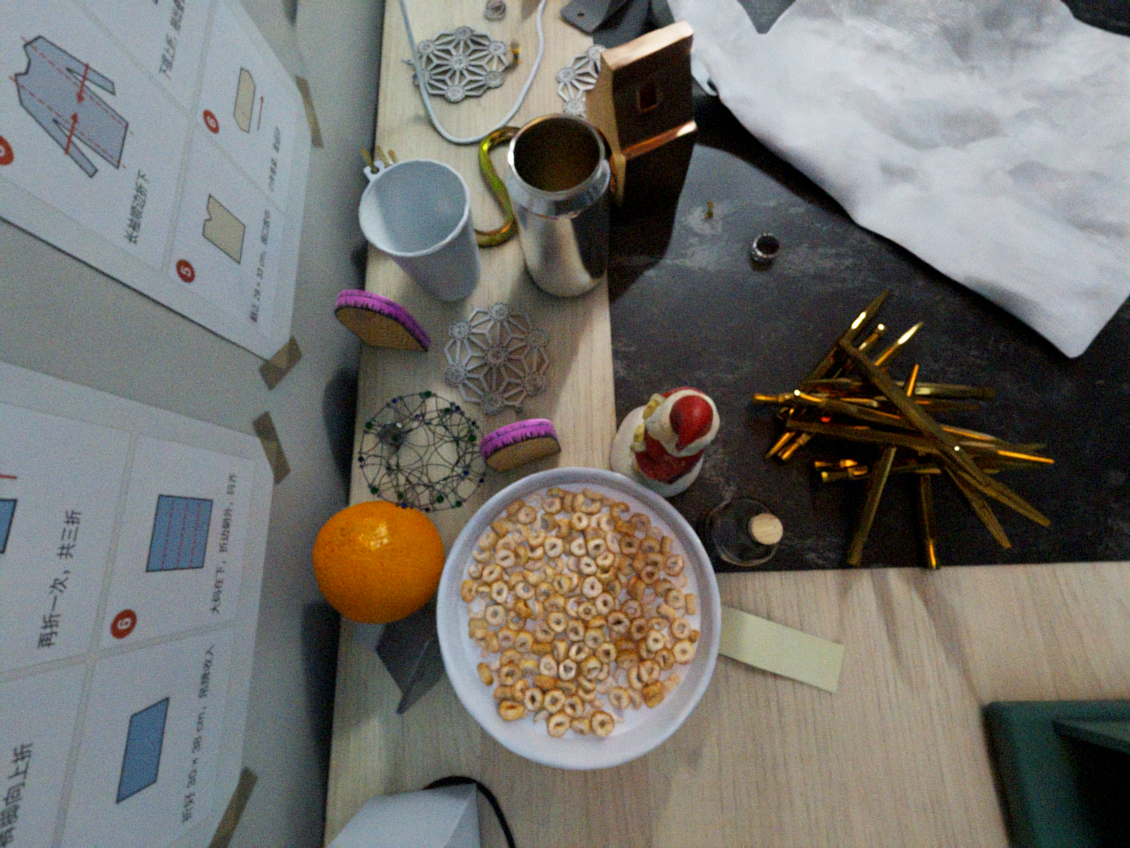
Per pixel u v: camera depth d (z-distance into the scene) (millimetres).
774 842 301
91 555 196
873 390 333
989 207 376
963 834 296
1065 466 343
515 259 411
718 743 316
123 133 219
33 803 173
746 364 375
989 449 281
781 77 424
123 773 205
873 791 304
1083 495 337
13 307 174
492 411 375
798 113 419
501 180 420
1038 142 394
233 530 272
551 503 315
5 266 172
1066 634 319
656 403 291
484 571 304
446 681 335
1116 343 361
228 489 270
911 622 326
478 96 453
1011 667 316
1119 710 289
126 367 215
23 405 175
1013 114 408
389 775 323
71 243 194
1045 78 402
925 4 410
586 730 277
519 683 286
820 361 365
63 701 183
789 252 395
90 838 191
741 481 354
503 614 297
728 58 402
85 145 202
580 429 372
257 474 294
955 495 342
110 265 209
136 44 227
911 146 407
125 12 223
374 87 495
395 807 298
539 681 284
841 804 304
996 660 317
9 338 173
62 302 190
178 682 233
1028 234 367
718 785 310
